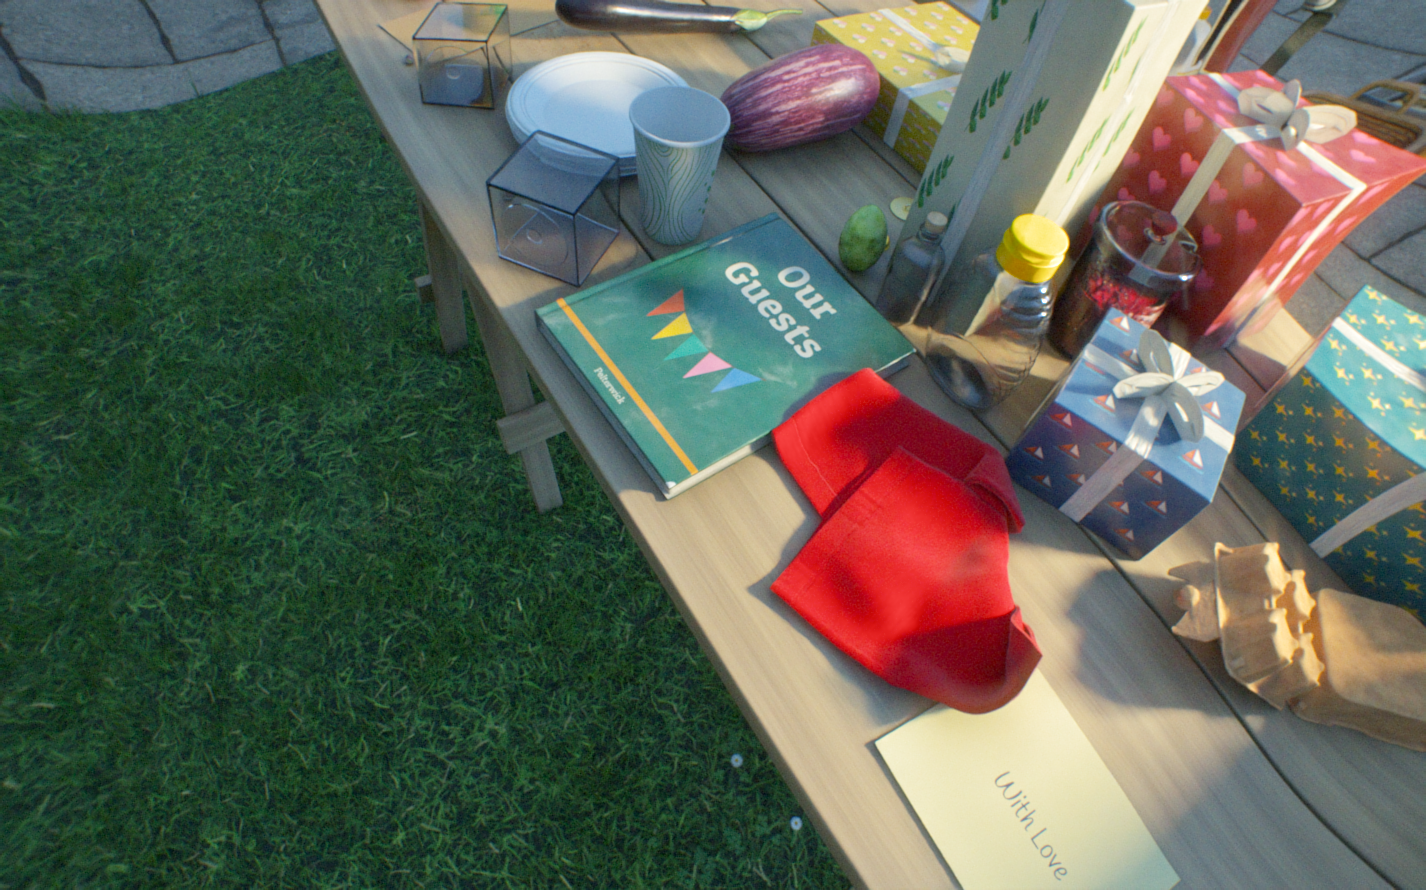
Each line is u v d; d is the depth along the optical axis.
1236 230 0.547
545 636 1.199
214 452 1.319
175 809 0.991
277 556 1.219
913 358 0.622
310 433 1.366
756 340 0.583
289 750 1.071
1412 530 0.493
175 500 1.247
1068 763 0.454
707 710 1.184
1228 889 0.417
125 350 1.413
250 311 1.501
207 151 1.762
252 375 1.414
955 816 0.430
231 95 1.914
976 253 0.585
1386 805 0.459
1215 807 0.446
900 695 0.468
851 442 0.556
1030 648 0.435
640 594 1.274
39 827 0.970
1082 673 0.489
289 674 1.133
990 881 0.412
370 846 1.018
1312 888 0.424
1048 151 0.493
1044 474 0.541
